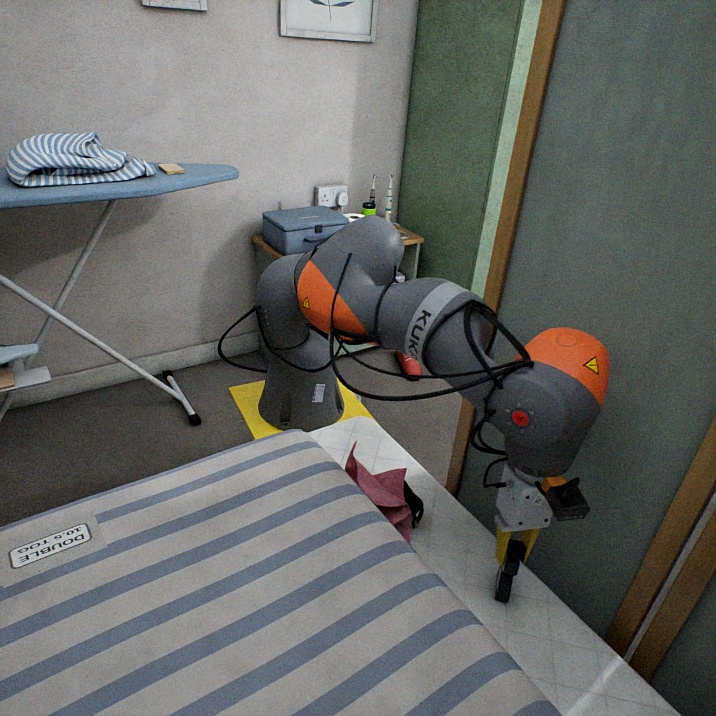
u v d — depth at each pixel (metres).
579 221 0.796
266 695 0.679
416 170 2.505
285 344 1.352
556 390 0.681
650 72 0.667
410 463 1.201
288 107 2.163
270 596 0.797
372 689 0.694
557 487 0.747
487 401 0.719
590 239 0.788
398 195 2.657
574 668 0.828
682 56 0.634
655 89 0.667
